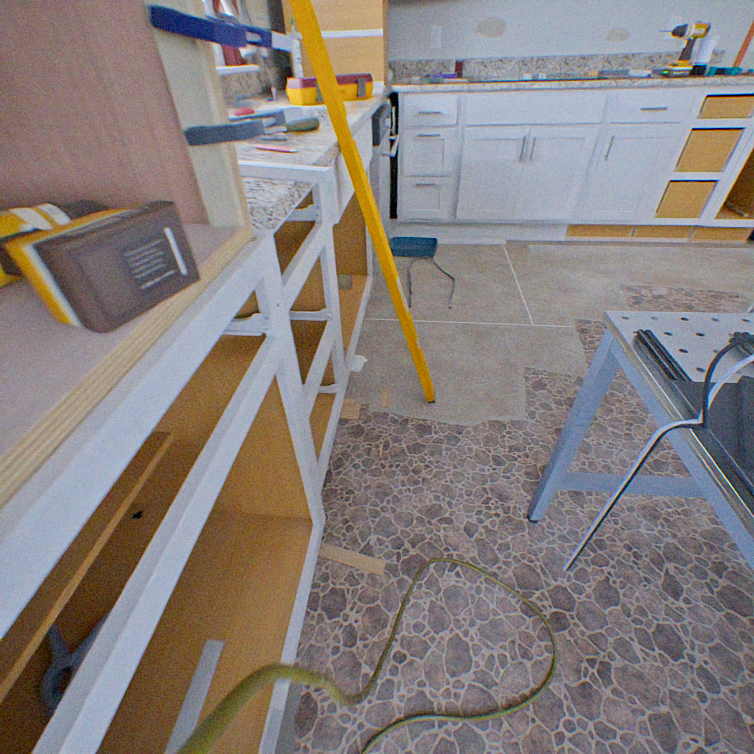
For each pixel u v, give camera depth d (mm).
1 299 379
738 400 507
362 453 1377
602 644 922
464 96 2271
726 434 465
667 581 1025
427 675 885
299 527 1016
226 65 1796
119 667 306
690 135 2276
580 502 1208
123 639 308
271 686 762
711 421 481
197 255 450
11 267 369
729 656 897
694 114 2206
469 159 2459
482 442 1401
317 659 914
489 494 1238
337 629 960
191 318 388
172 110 448
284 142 917
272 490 963
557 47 2551
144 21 399
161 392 339
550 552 1091
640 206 2523
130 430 304
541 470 1302
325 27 2080
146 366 330
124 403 296
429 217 2720
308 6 781
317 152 816
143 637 333
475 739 801
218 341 668
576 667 889
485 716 821
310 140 928
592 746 789
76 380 280
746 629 937
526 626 954
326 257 1016
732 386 528
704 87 2126
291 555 960
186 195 510
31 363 297
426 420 1491
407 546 1115
